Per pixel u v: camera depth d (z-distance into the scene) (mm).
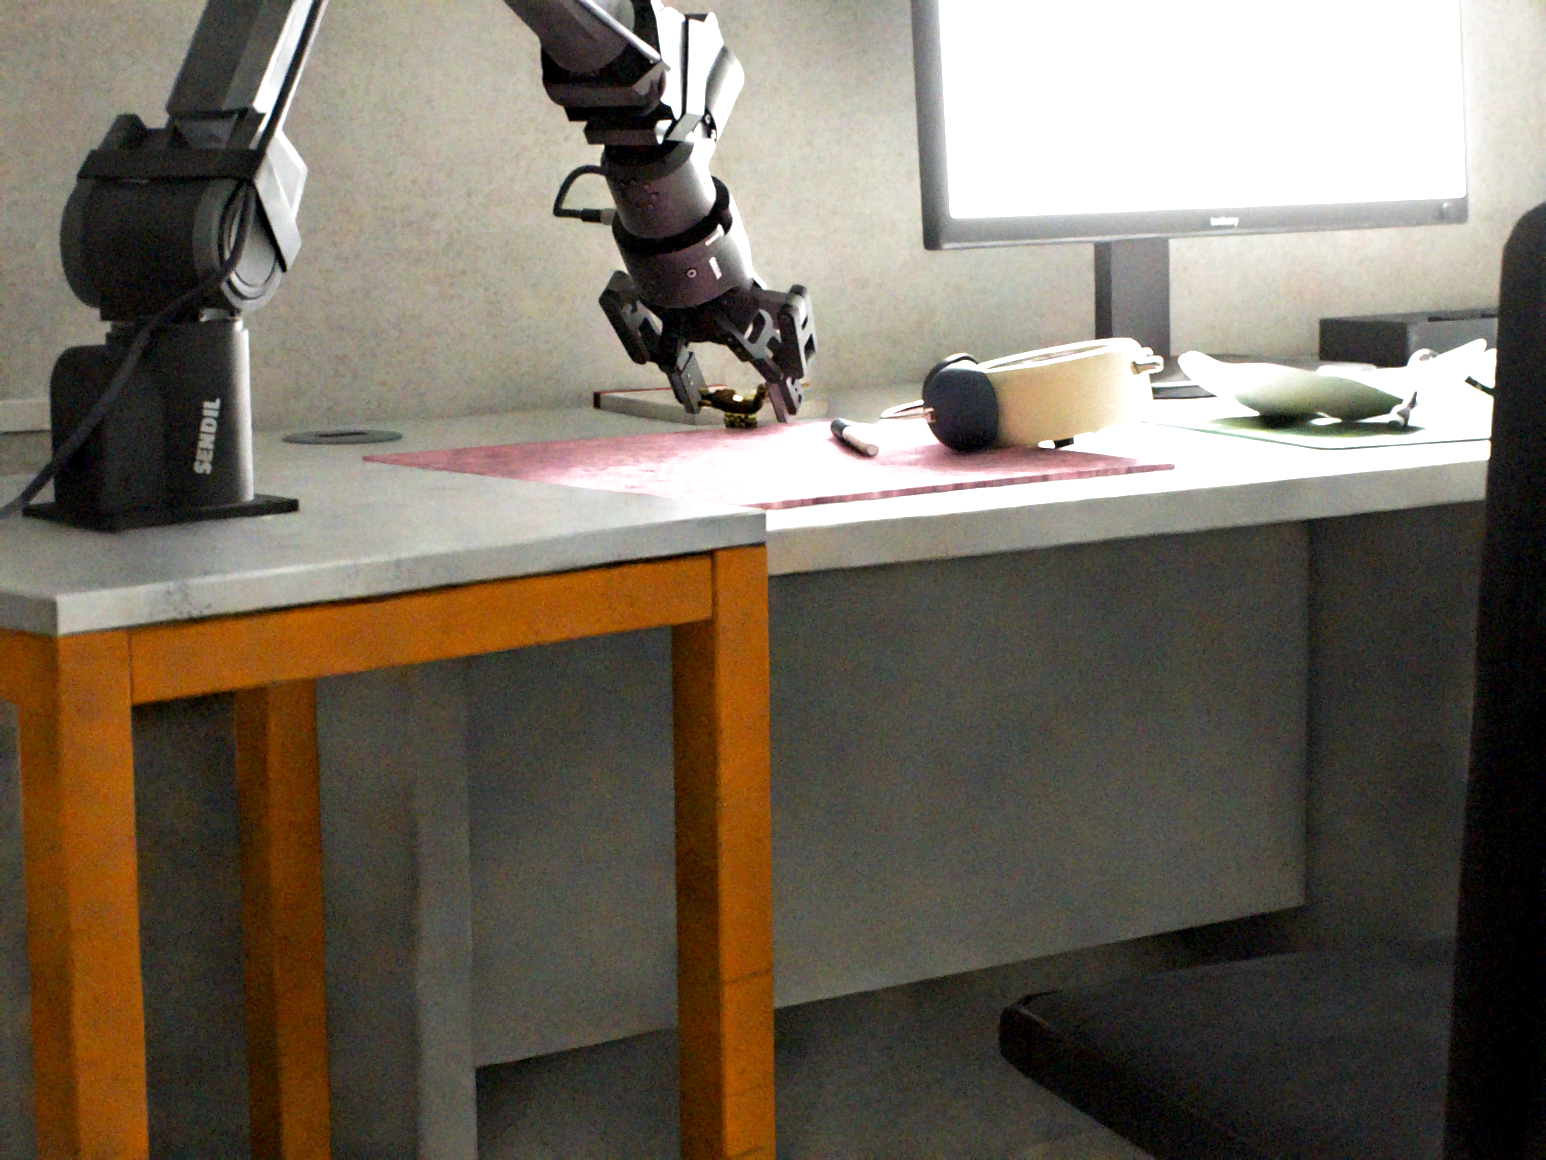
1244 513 1819
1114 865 2433
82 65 2093
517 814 2142
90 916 1294
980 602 2336
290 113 2177
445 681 1940
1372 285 2740
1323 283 2709
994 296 2521
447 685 1941
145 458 1494
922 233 2245
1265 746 2505
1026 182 2274
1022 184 2272
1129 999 1769
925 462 1895
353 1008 2023
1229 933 2623
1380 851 2475
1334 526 2484
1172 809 2459
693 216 1981
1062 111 2292
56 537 1447
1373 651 2462
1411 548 2420
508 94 2267
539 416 2252
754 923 1532
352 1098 2036
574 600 1444
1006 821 2371
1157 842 2454
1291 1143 1548
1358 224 2482
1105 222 2322
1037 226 2283
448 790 1949
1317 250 2701
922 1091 2567
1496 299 2823
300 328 2198
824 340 2437
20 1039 2143
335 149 2198
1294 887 2538
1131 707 2426
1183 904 2476
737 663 1509
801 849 2272
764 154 2389
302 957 1809
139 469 1493
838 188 2429
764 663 1520
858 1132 2536
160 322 1492
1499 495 1347
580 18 1846
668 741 2201
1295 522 2497
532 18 1853
